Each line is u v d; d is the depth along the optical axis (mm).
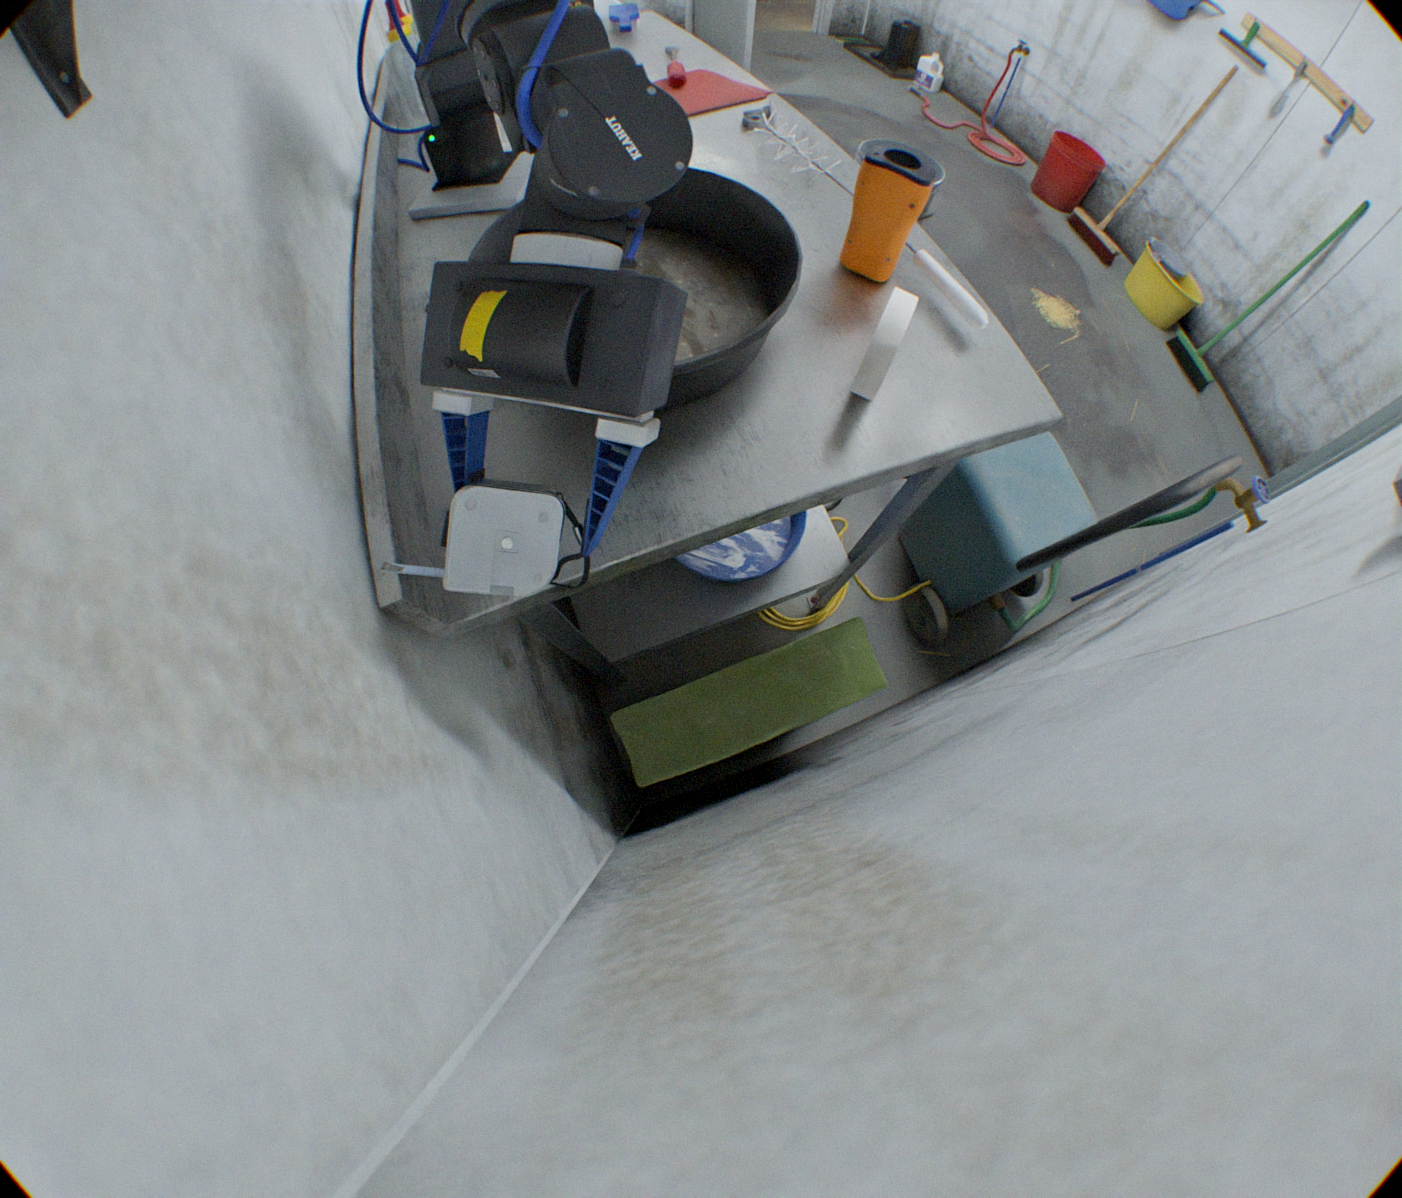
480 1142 110
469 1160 99
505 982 267
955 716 690
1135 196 1530
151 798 98
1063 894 156
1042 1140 57
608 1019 202
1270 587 325
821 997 169
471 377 245
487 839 351
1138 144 1319
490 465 413
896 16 1992
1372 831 56
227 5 103
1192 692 259
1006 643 1303
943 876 233
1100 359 1580
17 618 61
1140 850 149
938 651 1295
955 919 184
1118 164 1500
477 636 523
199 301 163
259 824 145
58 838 57
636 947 297
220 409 182
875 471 417
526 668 680
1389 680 92
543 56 149
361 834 209
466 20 146
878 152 345
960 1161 63
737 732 700
